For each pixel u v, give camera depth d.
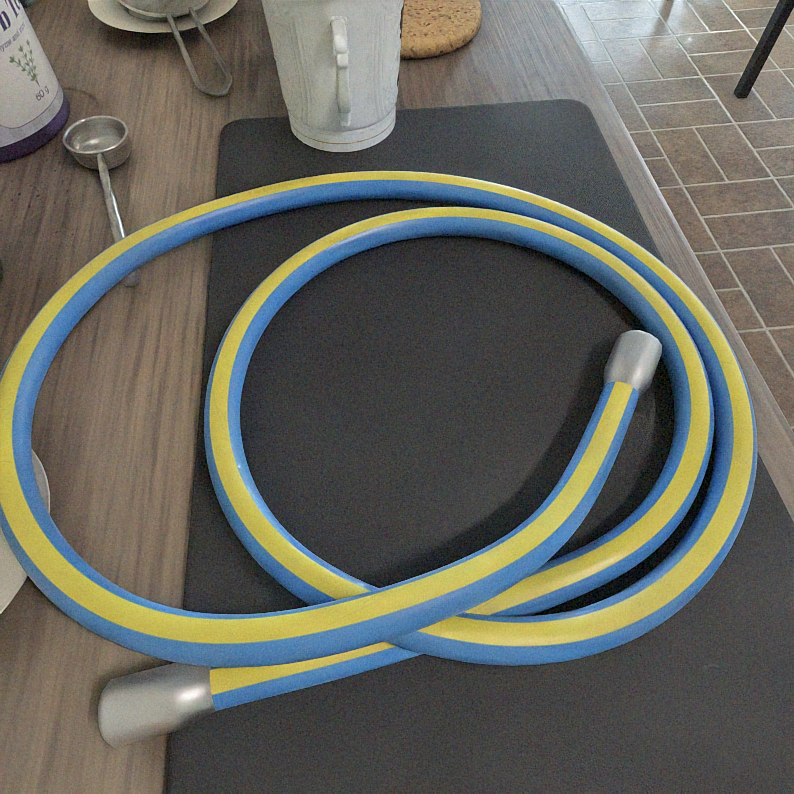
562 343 0.295
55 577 0.203
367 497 0.251
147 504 0.254
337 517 0.246
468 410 0.274
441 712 0.208
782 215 1.690
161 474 0.262
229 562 0.236
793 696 0.211
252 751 0.202
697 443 0.248
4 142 0.368
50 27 0.464
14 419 0.242
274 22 0.322
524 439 0.266
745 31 2.222
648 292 0.293
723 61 2.116
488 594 0.193
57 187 0.364
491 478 0.256
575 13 2.301
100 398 0.283
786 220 1.679
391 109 0.373
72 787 0.201
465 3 0.463
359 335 0.298
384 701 0.210
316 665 0.201
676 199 1.728
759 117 1.939
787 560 0.237
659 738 0.204
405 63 0.441
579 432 0.268
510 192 0.333
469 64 0.440
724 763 0.201
